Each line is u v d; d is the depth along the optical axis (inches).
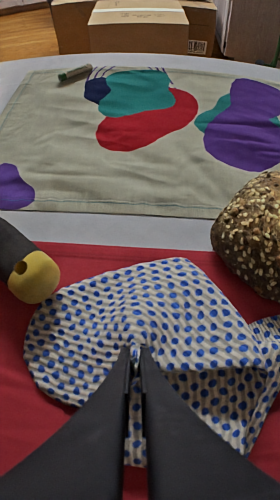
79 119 11.80
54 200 9.74
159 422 3.04
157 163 10.45
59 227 9.27
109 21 53.15
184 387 6.27
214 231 8.30
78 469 2.12
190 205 9.55
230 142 11.01
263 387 5.99
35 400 6.75
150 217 9.38
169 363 6.26
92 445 2.55
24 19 110.45
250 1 59.26
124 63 14.24
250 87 13.12
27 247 7.41
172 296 7.28
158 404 3.52
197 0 72.06
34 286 7.04
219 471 2.04
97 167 10.41
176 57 14.59
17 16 114.69
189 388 6.26
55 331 7.47
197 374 6.36
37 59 15.02
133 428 5.91
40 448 2.42
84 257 8.71
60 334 7.43
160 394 3.83
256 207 7.75
